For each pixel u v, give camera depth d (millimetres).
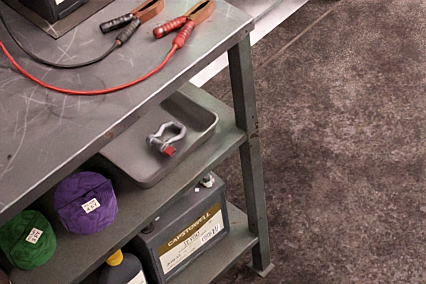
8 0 1501
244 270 1968
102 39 1390
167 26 1375
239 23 1393
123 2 1468
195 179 1518
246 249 1831
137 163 1550
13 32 1427
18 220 1397
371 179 2160
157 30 1368
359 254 1974
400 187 2128
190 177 1514
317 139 2292
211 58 1355
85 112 1253
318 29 2668
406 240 1991
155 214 1462
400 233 2010
